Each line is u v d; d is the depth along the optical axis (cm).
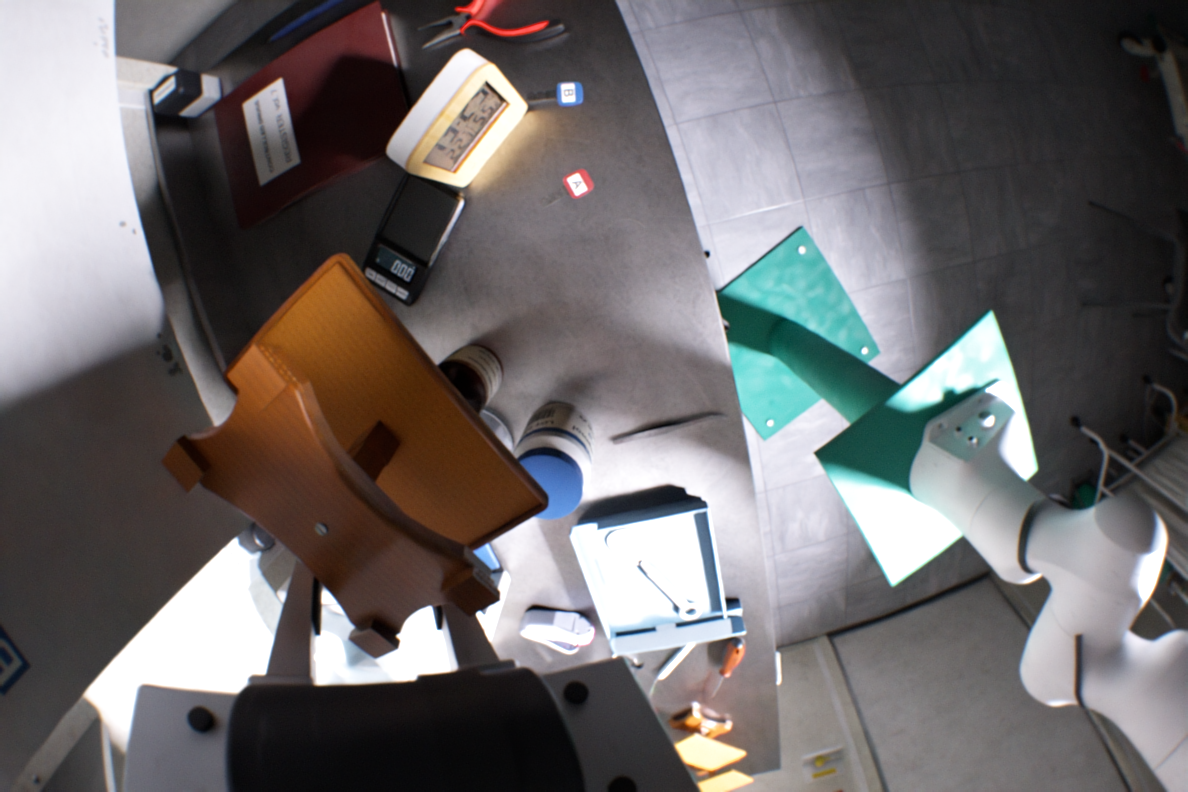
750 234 121.5
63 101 8.6
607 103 35.9
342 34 33.1
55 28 6.7
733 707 62.4
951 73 91.8
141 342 13.5
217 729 6.2
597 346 44.1
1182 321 61.0
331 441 11.6
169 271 38.0
